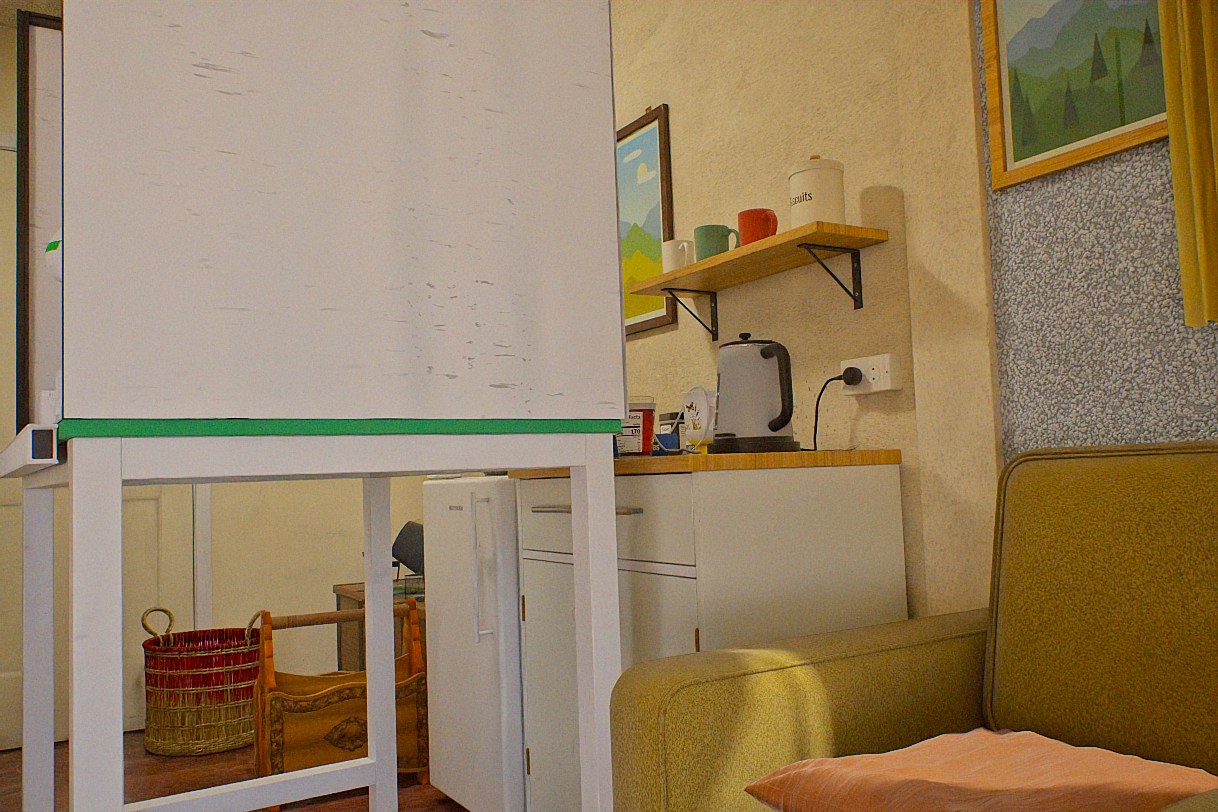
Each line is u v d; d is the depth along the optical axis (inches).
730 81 93.21
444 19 53.36
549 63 56.73
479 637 90.59
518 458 54.50
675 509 66.55
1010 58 66.67
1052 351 64.19
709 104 96.02
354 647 138.11
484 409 52.66
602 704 56.32
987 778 39.51
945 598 70.53
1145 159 58.91
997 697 52.87
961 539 69.35
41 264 76.00
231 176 46.15
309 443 48.16
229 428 45.76
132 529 137.16
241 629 137.26
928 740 46.33
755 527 66.50
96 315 42.82
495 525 87.67
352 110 49.95
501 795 86.44
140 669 136.24
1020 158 65.99
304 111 48.52
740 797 45.72
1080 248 62.51
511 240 54.35
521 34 55.90
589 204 57.49
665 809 44.29
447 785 97.19
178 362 44.38
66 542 132.78
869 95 78.05
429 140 52.37
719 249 87.56
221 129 46.06
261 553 145.58
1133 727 45.76
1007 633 52.66
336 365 48.57
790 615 67.51
